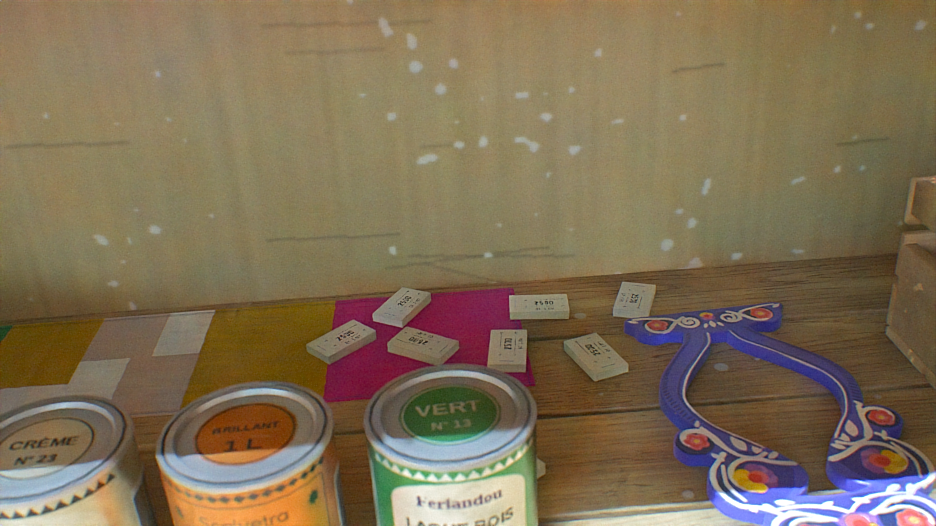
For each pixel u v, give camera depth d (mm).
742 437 738
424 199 1014
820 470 716
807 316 924
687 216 1042
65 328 976
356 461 756
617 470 729
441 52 943
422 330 935
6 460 574
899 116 1004
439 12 925
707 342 866
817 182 1033
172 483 554
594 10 934
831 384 804
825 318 927
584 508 693
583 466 736
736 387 820
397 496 569
